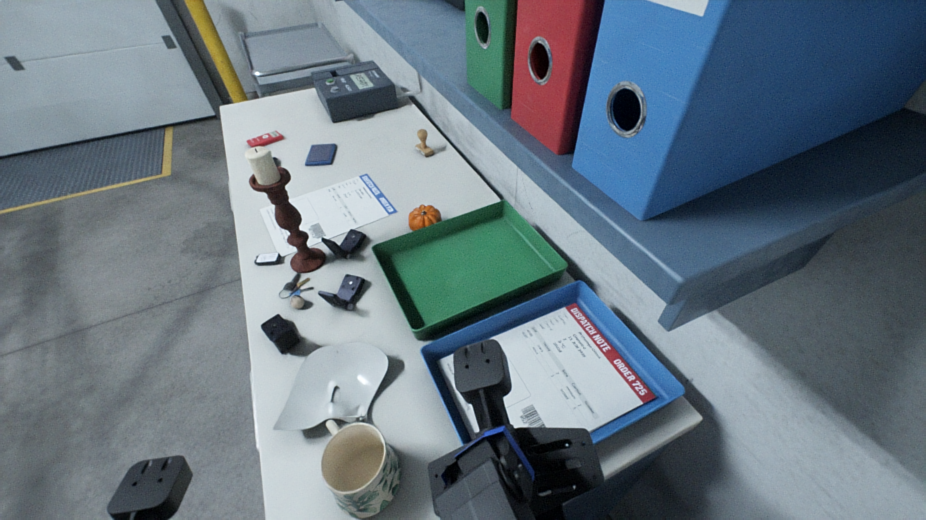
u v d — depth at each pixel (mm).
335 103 1330
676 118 219
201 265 2202
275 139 1284
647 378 677
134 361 1799
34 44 2734
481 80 407
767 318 537
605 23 242
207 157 2995
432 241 932
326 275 873
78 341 1886
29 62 2778
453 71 463
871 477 492
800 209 271
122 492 364
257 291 848
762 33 203
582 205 291
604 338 727
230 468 1470
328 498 573
